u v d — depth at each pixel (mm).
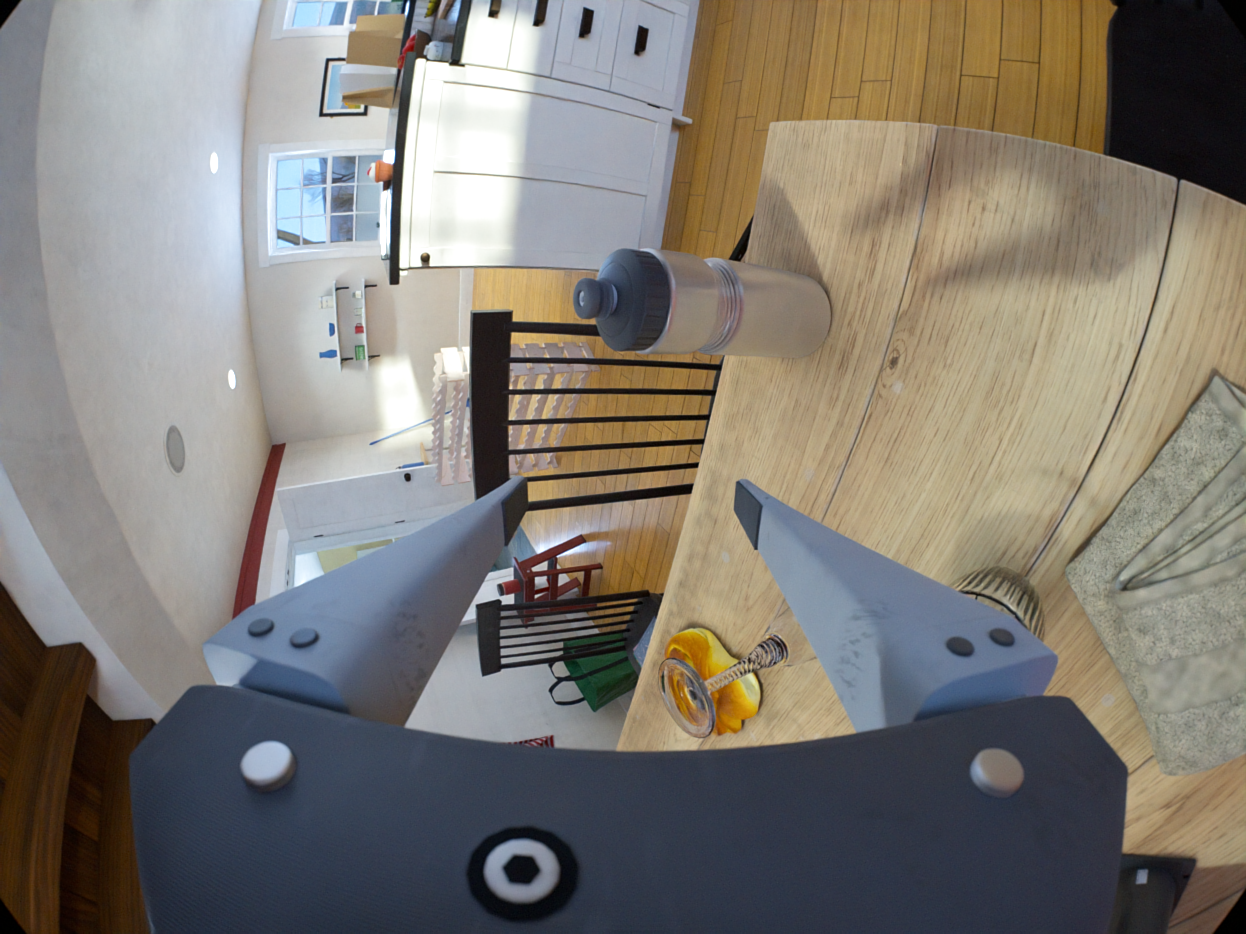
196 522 1951
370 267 3819
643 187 1407
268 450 3892
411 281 4117
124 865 402
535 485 3421
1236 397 82
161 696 887
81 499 698
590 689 2293
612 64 1106
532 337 3048
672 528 1907
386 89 1412
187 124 1415
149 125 1025
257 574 2565
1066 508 191
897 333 284
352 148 3099
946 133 204
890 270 276
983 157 189
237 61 1806
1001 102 532
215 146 1921
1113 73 171
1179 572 110
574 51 1040
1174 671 102
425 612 72
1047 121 465
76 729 471
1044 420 199
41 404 528
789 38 916
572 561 2985
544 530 3398
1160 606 116
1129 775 124
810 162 309
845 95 851
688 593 567
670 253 260
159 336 1581
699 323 267
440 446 2299
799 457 386
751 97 1112
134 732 757
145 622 932
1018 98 496
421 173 1049
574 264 1445
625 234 1486
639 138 1308
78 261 789
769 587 439
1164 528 123
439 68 895
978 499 246
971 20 487
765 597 445
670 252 262
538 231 1333
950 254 233
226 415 2693
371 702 51
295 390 3973
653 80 1203
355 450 4266
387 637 59
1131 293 133
